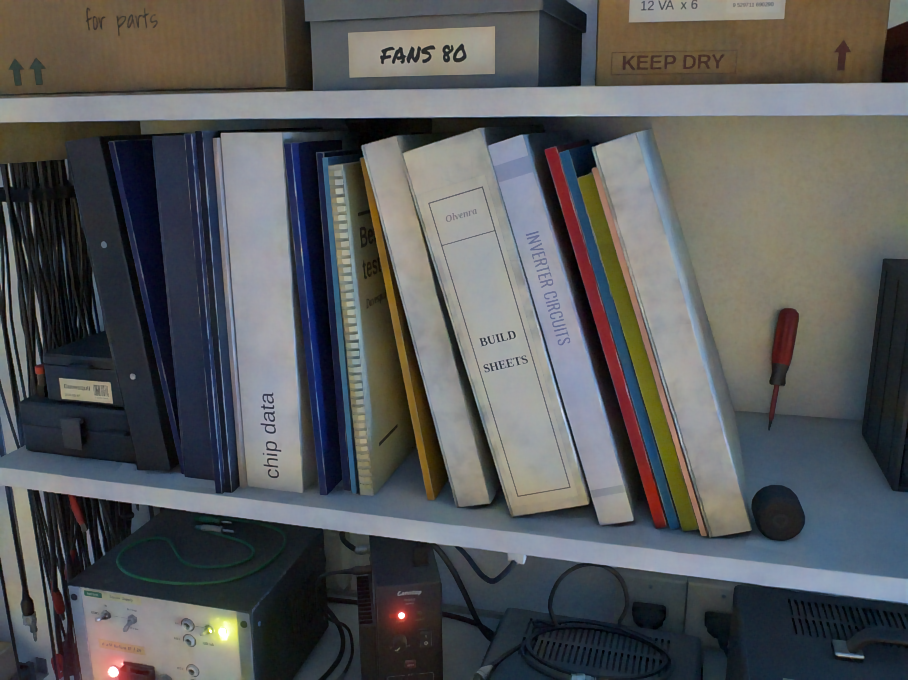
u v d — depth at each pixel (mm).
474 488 712
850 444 853
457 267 661
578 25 753
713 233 915
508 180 637
